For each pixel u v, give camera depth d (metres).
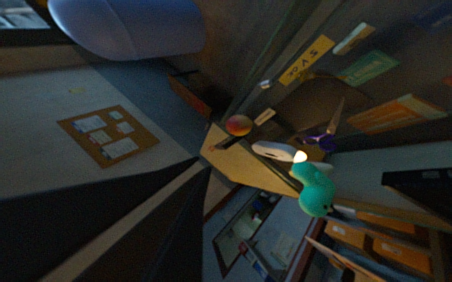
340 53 0.233
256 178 0.695
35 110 1.156
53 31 1.207
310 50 0.156
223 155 0.802
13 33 1.090
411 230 0.900
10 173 0.920
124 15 0.765
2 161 0.938
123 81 1.583
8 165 0.937
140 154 1.235
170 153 1.324
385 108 0.345
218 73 1.422
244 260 1.817
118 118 1.330
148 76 1.741
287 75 0.195
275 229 1.977
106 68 1.603
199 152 1.423
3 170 0.917
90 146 1.137
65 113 1.217
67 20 0.684
